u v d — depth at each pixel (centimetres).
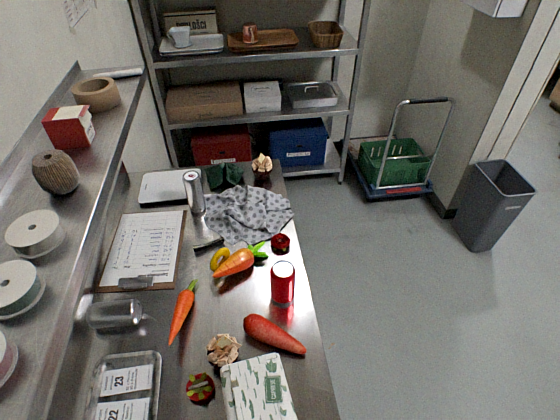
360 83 256.1
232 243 108.7
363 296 194.2
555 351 168.3
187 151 271.6
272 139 236.0
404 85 261.2
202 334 87.6
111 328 89.2
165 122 210.3
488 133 189.0
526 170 271.2
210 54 191.7
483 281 199.0
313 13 218.8
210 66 234.6
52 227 53.5
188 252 106.8
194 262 104.0
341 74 249.5
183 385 78.8
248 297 95.0
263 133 276.2
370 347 173.2
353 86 208.5
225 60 189.2
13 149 69.3
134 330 88.7
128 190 128.5
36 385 39.3
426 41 231.4
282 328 88.3
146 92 186.4
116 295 96.3
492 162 199.7
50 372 42.2
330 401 75.7
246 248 100.4
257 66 238.4
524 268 204.6
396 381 161.1
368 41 235.1
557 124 319.7
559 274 200.7
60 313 46.1
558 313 182.9
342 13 217.6
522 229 226.8
